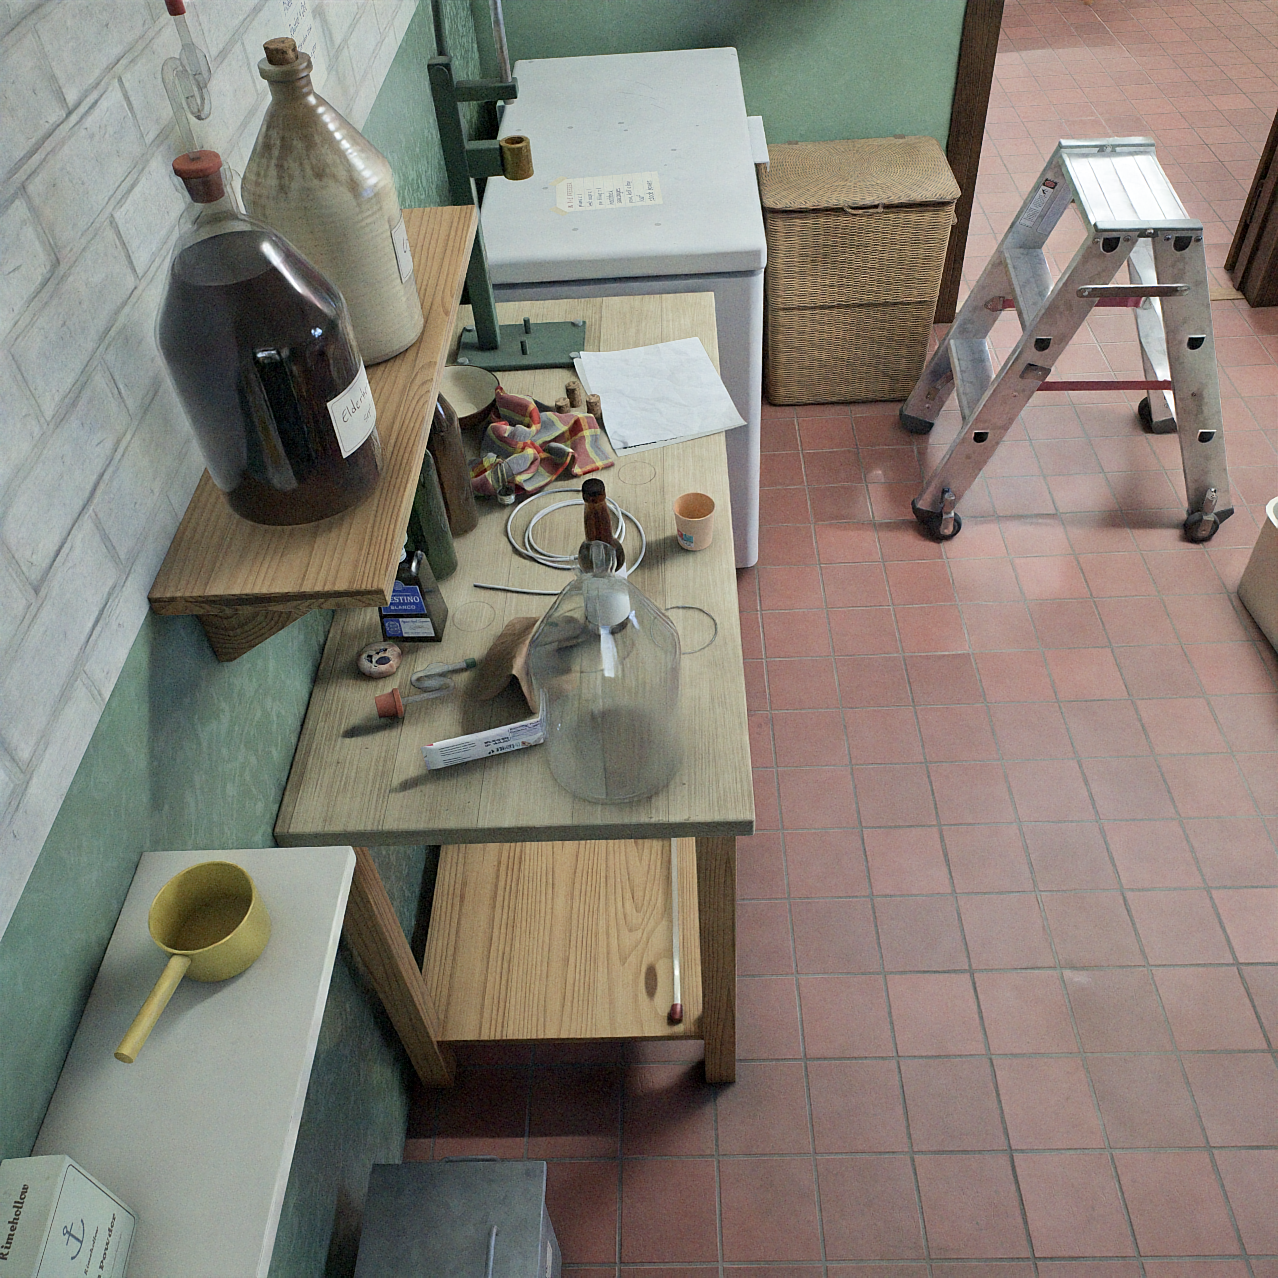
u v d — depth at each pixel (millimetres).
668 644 1460
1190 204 3847
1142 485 2827
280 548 1052
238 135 1271
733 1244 1669
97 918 913
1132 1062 1821
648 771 1318
